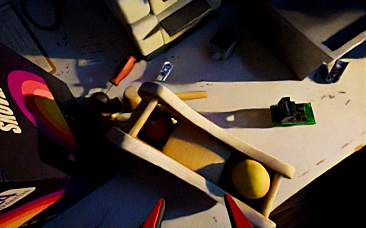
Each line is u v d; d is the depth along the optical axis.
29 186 0.199
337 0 0.344
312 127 0.353
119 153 0.367
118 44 0.445
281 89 0.380
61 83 0.398
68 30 0.465
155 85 0.219
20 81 0.278
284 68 0.393
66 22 0.473
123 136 0.202
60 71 0.433
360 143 0.340
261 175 0.227
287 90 0.378
